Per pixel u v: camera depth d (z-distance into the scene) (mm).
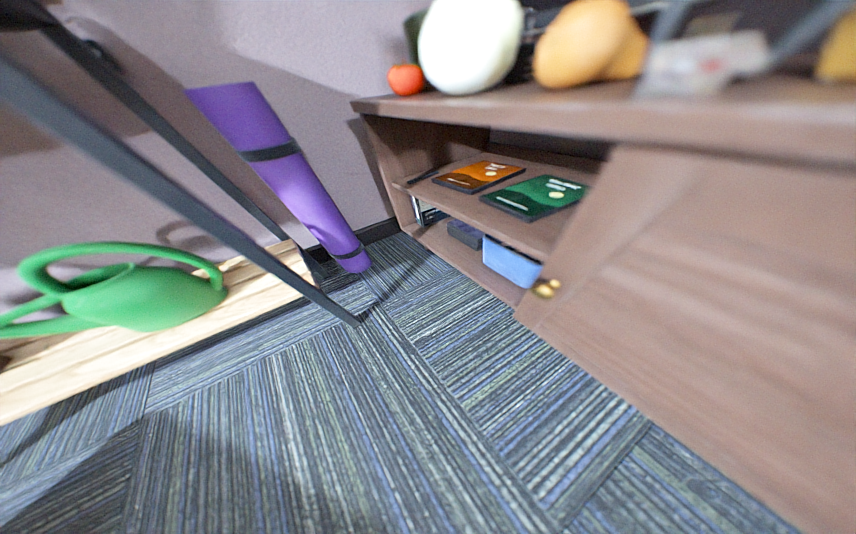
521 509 333
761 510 310
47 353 389
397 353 539
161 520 364
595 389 440
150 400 515
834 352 131
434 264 770
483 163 572
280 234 572
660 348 225
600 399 427
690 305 179
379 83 542
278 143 403
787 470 201
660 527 308
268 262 324
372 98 398
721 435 236
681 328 194
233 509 365
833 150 96
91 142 170
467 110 228
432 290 681
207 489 387
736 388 192
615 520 317
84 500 393
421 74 329
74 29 312
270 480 388
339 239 627
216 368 559
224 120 351
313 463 399
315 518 348
